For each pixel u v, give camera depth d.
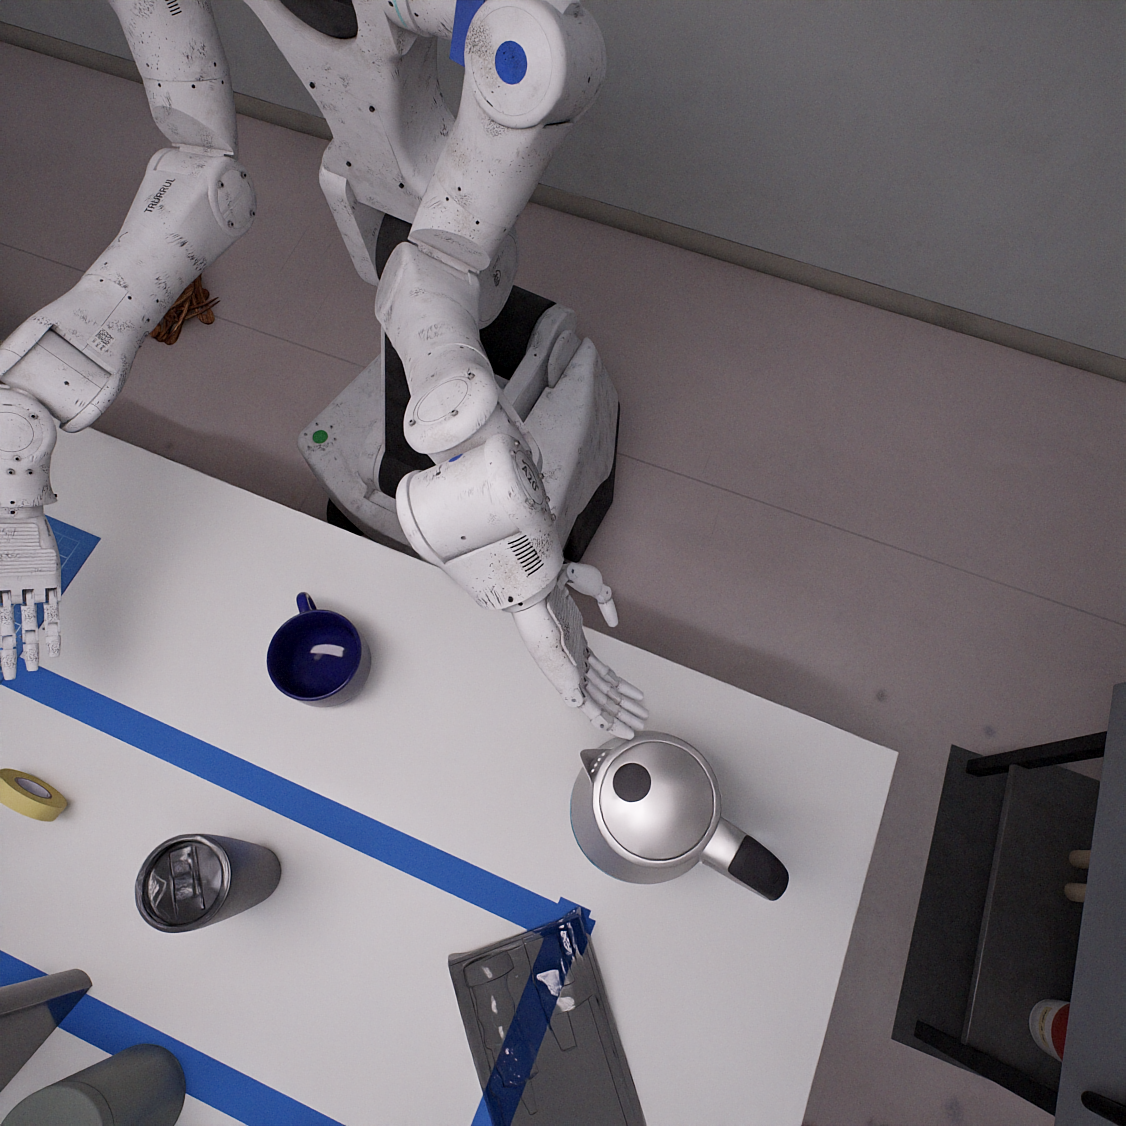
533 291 2.028
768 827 0.890
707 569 1.755
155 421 1.879
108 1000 0.822
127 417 1.882
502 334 1.447
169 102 0.816
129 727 0.924
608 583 1.741
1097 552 1.778
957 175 1.620
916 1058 1.416
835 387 1.931
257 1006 0.821
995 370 1.953
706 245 2.040
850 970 1.467
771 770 0.913
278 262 2.055
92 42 2.209
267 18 0.723
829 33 1.461
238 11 1.922
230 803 0.895
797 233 1.905
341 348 1.959
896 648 1.693
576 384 1.484
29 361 0.725
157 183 0.848
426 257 0.786
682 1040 0.814
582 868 0.873
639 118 1.777
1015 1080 1.107
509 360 1.480
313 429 1.443
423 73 0.782
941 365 1.957
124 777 0.904
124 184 2.146
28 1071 0.799
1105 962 0.886
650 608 1.721
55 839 0.879
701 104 1.689
